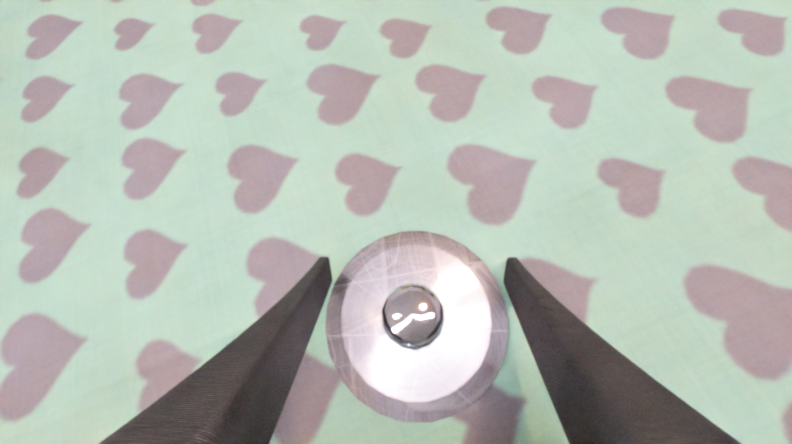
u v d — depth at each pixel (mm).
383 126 142
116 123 157
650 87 137
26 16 195
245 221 132
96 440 108
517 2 162
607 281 111
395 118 143
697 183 120
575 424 60
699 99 133
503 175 129
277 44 167
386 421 102
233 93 157
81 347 120
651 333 104
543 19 156
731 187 119
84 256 133
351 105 148
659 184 122
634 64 142
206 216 134
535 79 144
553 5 159
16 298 129
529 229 120
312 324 92
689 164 123
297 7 175
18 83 174
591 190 123
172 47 173
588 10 156
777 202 115
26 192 147
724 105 131
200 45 172
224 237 130
